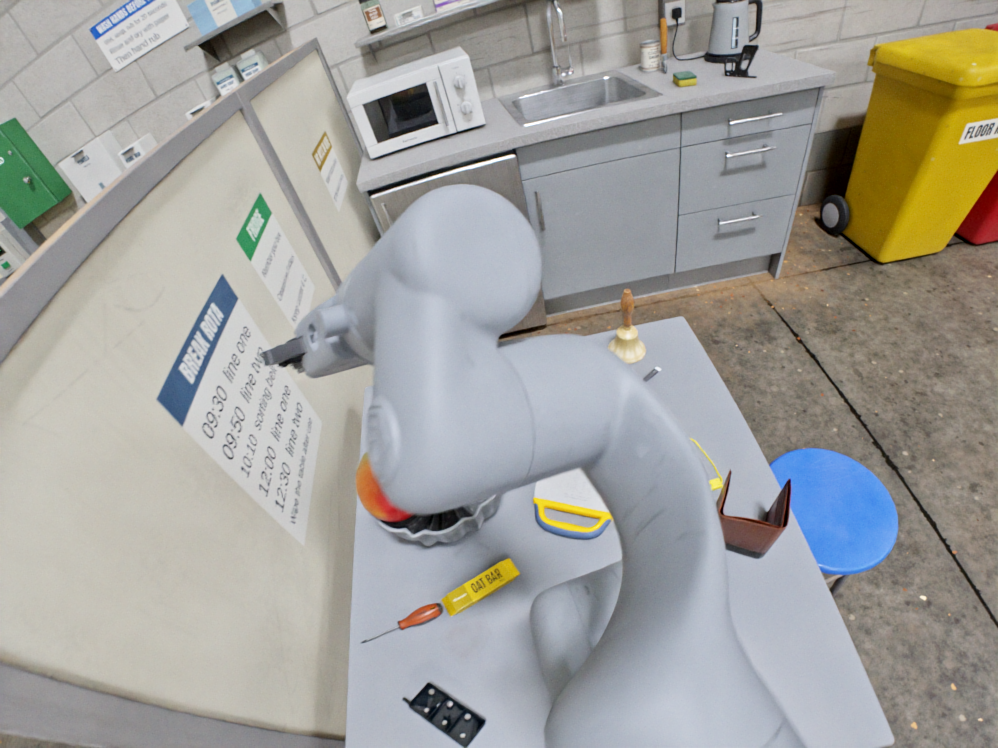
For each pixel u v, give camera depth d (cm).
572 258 180.9
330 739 70.9
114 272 49.1
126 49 152.6
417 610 71.8
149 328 54.2
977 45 102.1
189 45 141.4
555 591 38.8
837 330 154.3
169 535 51.2
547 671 34.5
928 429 119.2
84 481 40.9
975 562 93.6
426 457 19.0
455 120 151.5
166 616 47.4
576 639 34.2
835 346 150.6
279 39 156.7
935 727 78.6
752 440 71.0
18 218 193.3
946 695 81.0
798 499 85.4
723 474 69.6
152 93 168.5
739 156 140.4
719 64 138.7
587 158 147.2
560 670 32.4
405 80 140.1
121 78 161.7
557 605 37.0
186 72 163.5
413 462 19.3
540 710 58.7
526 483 22.3
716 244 170.4
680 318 92.7
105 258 47.8
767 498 64.4
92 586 39.0
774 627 53.5
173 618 48.3
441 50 162.2
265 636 64.6
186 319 62.0
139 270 53.5
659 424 20.5
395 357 19.9
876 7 130.5
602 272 185.5
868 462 121.9
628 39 154.2
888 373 135.8
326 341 31.5
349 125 183.3
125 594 42.7
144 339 53.0
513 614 68.7
